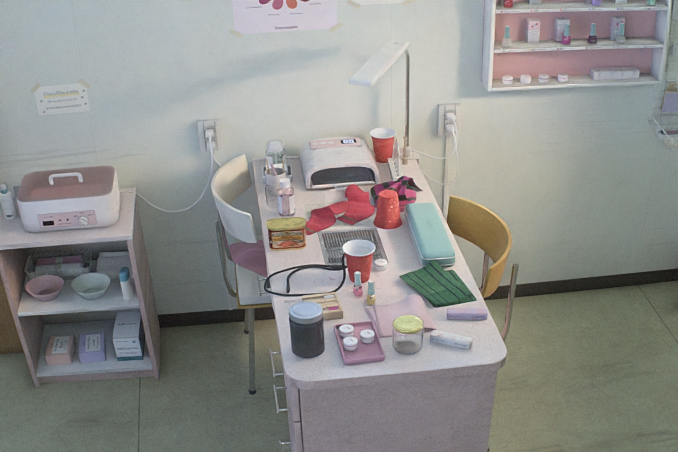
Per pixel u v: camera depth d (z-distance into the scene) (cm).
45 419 306.8
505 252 251.7
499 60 305.6
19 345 336.5
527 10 288.1
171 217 326.0
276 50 295.7
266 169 301.0
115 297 310.3
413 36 298.4
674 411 302.5
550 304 359.3
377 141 306.1
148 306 319.1
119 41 287.3
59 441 297.4
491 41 292.9
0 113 295.6
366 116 312.9
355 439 232.9
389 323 233.9
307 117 310.5
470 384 226.7
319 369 220.0
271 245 264.9
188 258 336.5
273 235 262.6
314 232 273.6
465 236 280.9
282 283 251.6
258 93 303.5
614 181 339.5
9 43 282.4
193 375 327.4
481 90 312.2
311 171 292.3
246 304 295.8
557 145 327.9
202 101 302.6
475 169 329.6
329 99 307.7
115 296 310.8
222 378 325.8
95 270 324.8
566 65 309.4
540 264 357.2
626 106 322.0
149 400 315.8
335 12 290.4
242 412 310.1
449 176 330.0
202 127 305.4
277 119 309.6
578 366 326.1
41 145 304.1
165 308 348.0
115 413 309.9
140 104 300.5
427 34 298.5
